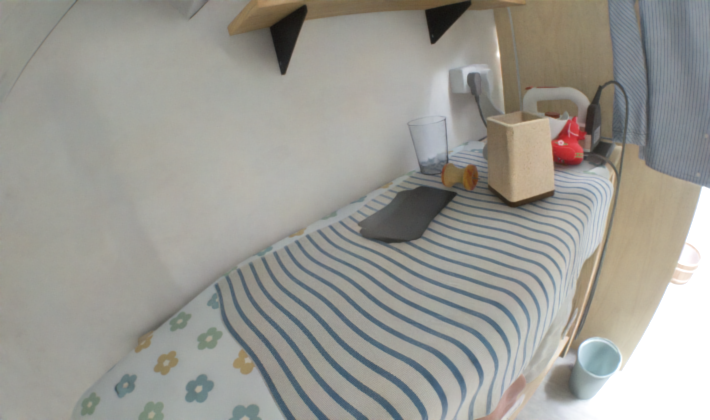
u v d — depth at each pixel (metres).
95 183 0.334
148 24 0.322
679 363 0.732
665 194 0.575
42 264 0.291
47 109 0.260
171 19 0.341
